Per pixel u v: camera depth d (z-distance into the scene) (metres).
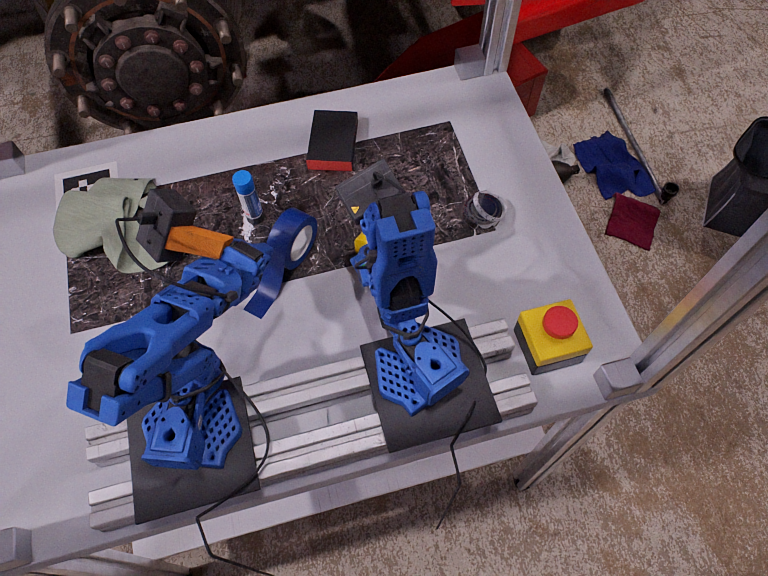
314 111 0.977
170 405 0.677
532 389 0.791
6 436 0.775
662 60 2.063
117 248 0.865
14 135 1.965
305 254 0.877
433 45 1.931
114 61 1.224
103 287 0.866
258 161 0.962
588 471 1.473
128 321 0.573
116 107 1.354
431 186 0.934
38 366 0.816
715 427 1.516
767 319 1.641
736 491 1.449
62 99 2.030
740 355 1.597
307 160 0.933
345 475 0.749
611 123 1.948
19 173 0.953
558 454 1.118
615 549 1.397
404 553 1.399
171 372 0.580
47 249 0.896
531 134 0.977
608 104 1.983
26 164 0.966
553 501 1.444
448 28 1.906
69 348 0.827
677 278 1.700
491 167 0.949
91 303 0.855
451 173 0.944
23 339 0.834
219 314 0.639
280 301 0.853
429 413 0.731
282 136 0.984
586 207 1.809
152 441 0.650
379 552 1.401
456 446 0.775
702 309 0.622
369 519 1.433
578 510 1.434
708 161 1.875
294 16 2.189
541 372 0.795
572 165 1.813
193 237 0.671
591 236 1.764
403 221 0.562
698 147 1.899
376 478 1.246
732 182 1.683
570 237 0.891
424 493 1.456
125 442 0.728
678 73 2.036
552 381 0.795
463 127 0.986
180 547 1.195
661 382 0.767
